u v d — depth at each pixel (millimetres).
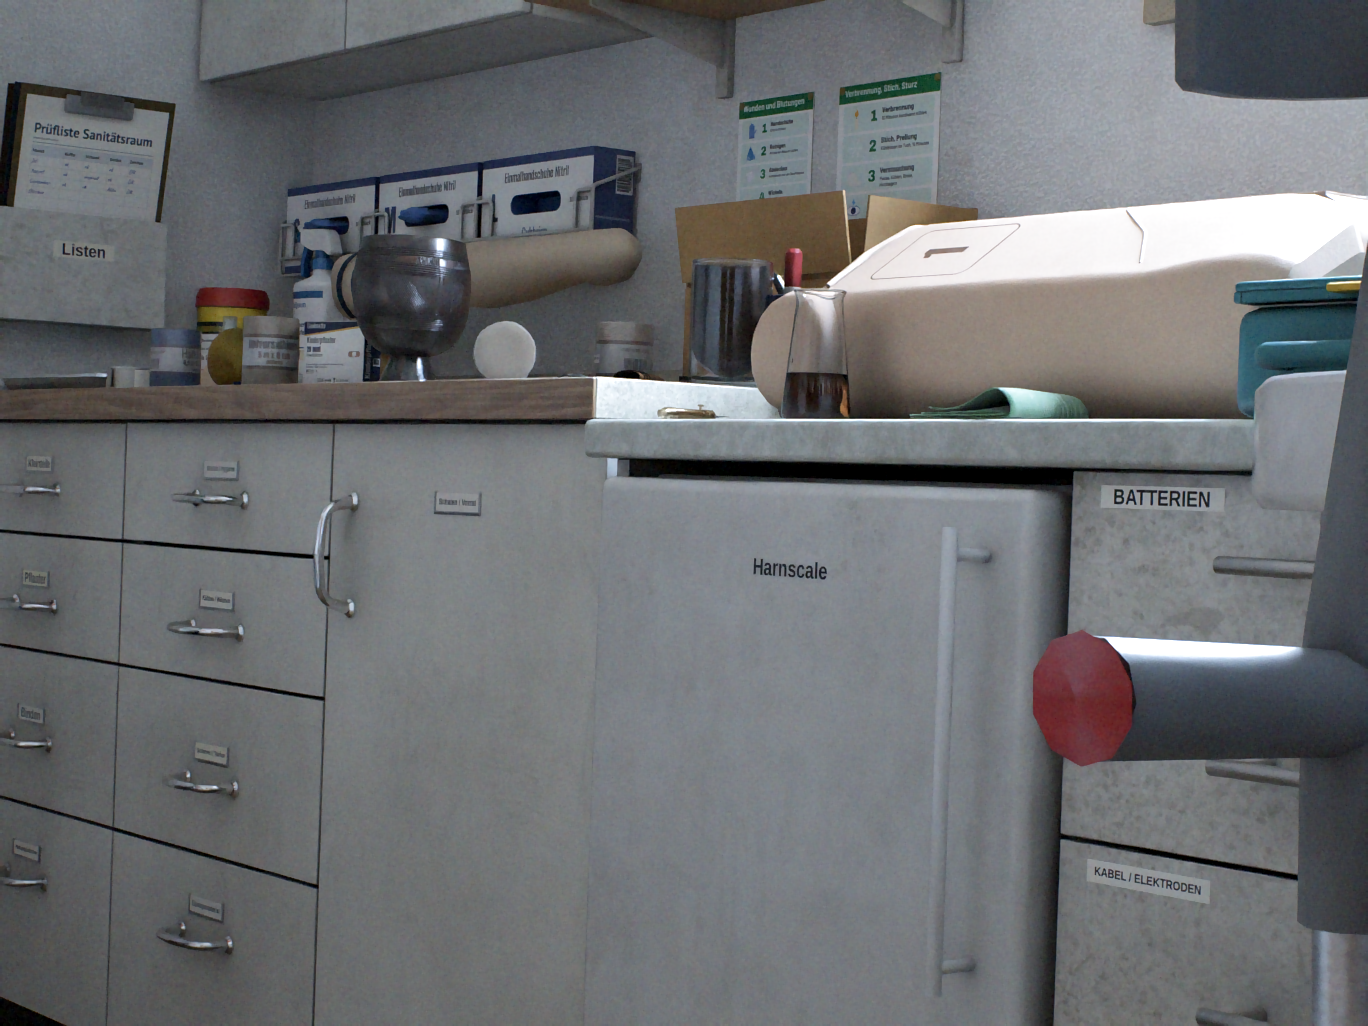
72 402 3073
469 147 3385
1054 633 1795
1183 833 1697
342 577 2606
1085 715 646
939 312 2054
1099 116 2504
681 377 2543
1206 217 1952
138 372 3085
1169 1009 1703
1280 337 1707
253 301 3514
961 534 1832
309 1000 2639
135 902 2955
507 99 3317
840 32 2808
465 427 2434
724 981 2030
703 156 2993
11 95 3342
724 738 2037
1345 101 2273
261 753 2730
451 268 2641
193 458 2867
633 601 2135
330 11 3275
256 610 2746
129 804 2973
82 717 3077
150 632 2941
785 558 1983
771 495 1998
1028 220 2125
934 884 1785
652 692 2112
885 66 2749
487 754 2392
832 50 2817
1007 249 2083
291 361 2820
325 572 2633
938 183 2680
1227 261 1857
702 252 2655
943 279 2084
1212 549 1683
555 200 3173
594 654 2263
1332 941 717
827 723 1941
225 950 2770
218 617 2813
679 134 3030
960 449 1840
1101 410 1930
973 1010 1811
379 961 2534
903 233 2243
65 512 3127
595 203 3049
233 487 2792
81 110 3367
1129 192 2471
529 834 2335
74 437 3112
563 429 2308
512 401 2338
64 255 3390
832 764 1935
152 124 3441
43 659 3167
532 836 2332
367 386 2539
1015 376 1989
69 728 3104
